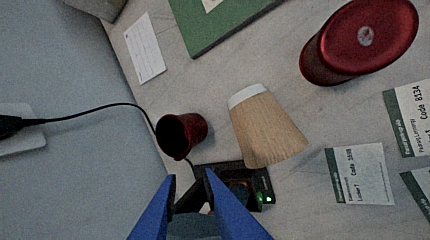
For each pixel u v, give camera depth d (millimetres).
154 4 304
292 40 216
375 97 189
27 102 223
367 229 219
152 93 352
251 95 184
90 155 265
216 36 246
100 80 334
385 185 200
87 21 363
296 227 264
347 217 227
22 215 182
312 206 246
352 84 196
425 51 165
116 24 361
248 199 254
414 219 195
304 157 237
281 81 231
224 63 265
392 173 196
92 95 307
